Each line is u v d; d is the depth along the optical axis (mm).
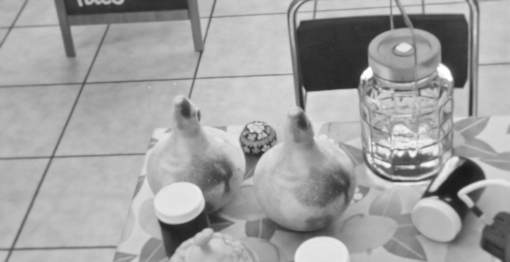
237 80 3073
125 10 3212
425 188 1457
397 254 1352
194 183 1374
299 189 1316
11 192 2758
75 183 2752
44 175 2802
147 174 1425
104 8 3219
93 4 3218
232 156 1409
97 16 3230
